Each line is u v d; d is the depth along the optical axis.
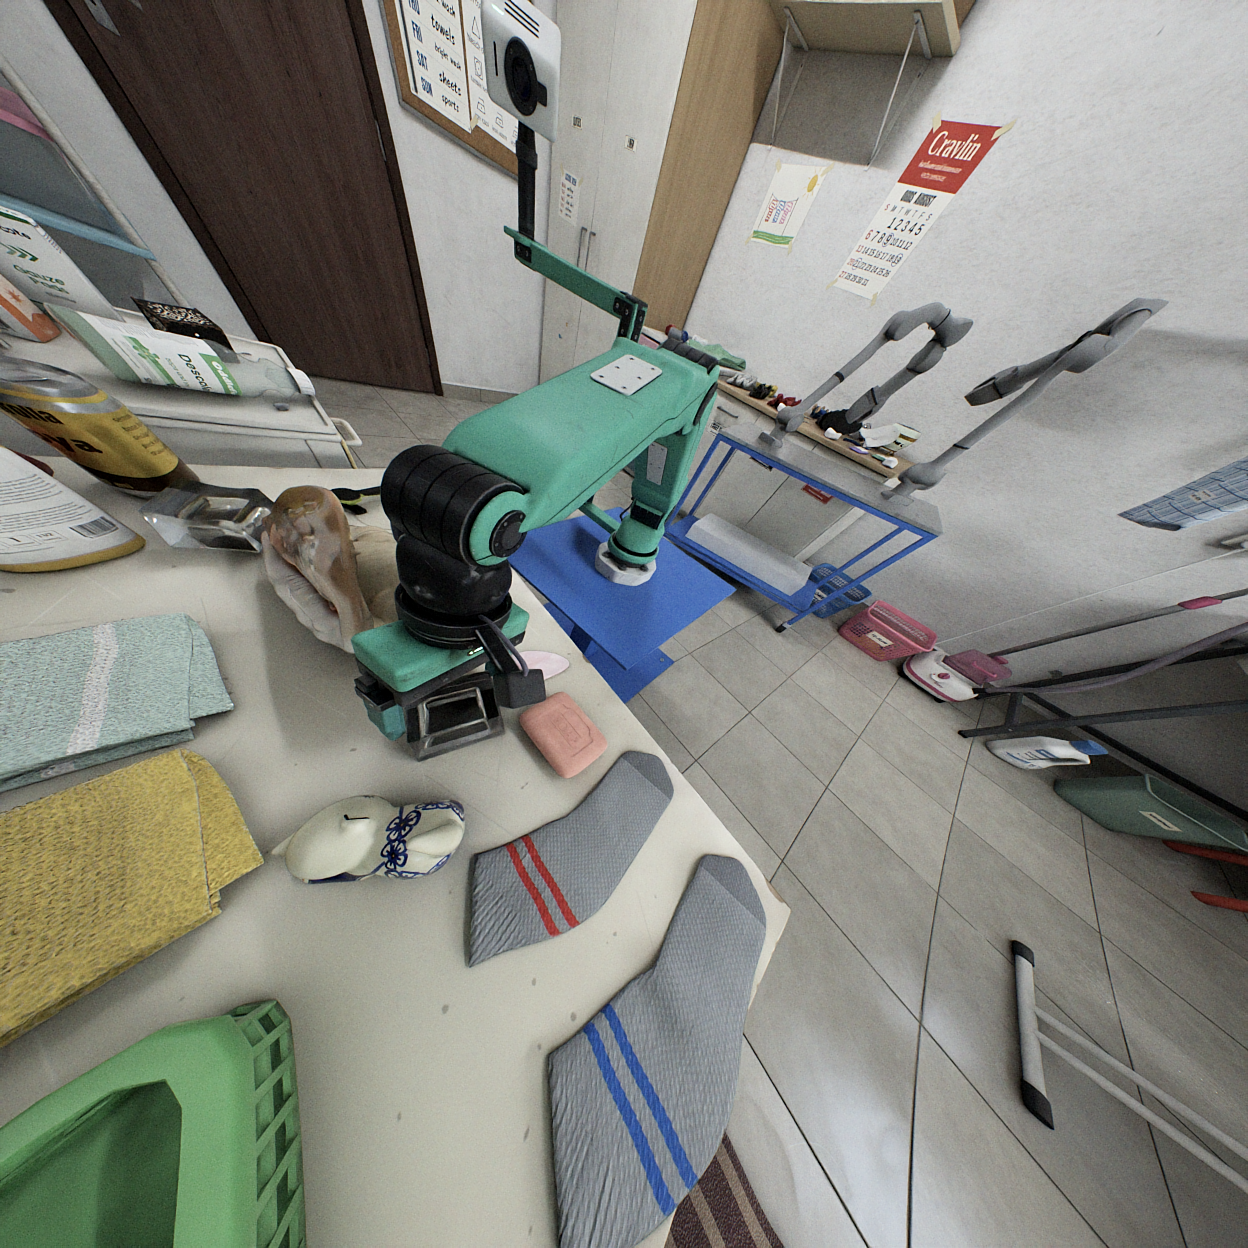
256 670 0.300
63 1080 0.181
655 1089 0.214
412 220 1.945
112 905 0.196
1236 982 1.210
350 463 0.608
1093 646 1.570
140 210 1.618
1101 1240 0.786
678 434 0.360
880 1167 0.733
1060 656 1.645
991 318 1.435
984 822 1.327
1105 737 1.629
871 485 1.376
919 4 1.273
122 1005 0.192
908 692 1.750
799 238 1.750
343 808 0.215
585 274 0.563
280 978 0.204
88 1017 0.189
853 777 1.288
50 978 0.181
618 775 0.321
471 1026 0.210
